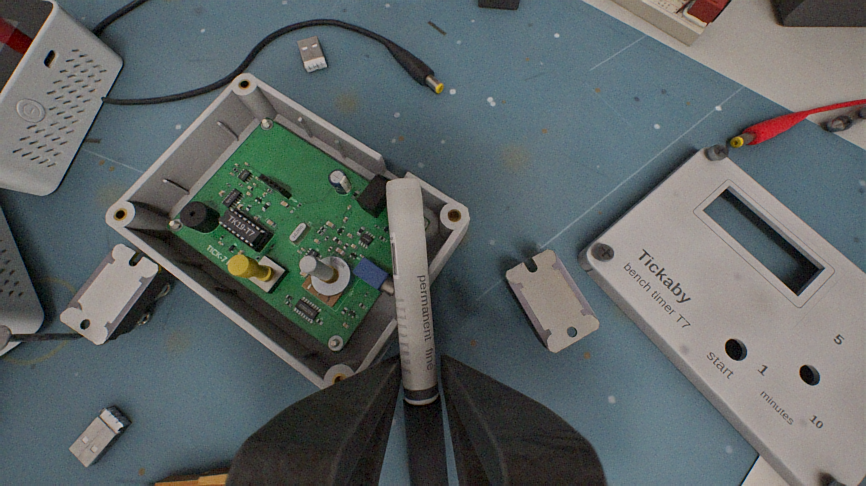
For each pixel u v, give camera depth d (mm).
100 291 142
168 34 198
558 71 188
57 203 172
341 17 200
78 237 167
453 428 110
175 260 142
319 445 64
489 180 172
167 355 152
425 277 123
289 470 60
